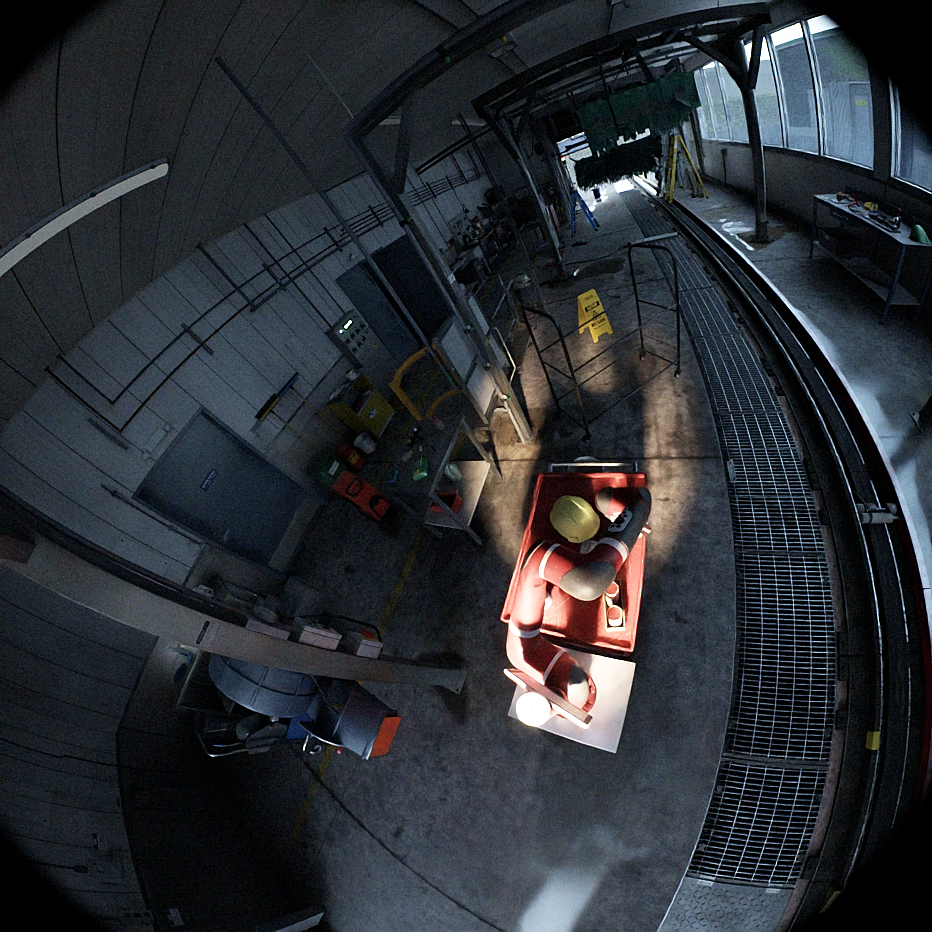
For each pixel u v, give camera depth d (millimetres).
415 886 917
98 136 450
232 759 2071
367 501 2765
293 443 3709
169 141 843
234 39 488
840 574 905
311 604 1306
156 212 1322
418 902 829
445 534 2716
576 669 737
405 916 763
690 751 922
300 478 3805
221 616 764
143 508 2231
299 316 3699
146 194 1076
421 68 739
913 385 878
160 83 460
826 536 1064
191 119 815
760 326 2075
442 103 2734
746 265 2565
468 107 3326
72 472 1664
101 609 464
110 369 1921
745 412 1809
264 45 627
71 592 407
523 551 1447
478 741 1485
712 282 2833
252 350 3199
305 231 3604
